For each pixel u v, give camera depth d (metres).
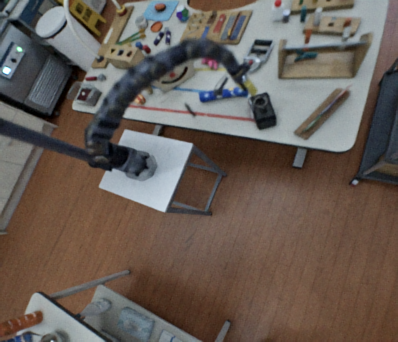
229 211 1.602
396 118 0.952
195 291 1.533
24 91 2.160
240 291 1.437
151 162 1.010
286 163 1.554
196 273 1.564
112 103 0.588
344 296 1.246
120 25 1.380
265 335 1.325
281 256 1.411
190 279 1.566
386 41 1.537
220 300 1.463
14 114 2.111
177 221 1.718
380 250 1.246
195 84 1.077
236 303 1.426
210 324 1.444
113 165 0.873
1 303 2.116
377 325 1.161
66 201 2.172
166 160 1.039
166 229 1.731
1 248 2.316
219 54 0.600
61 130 2.485
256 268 1.441
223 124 0.967
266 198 1.538
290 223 1.444
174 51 0.553
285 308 1.327
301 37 0.949
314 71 0.877
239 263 1.485
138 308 1.334
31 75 2.174
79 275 1.893
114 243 1.858
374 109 1.326
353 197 1.361
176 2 1.277
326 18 0.907
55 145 0.738
